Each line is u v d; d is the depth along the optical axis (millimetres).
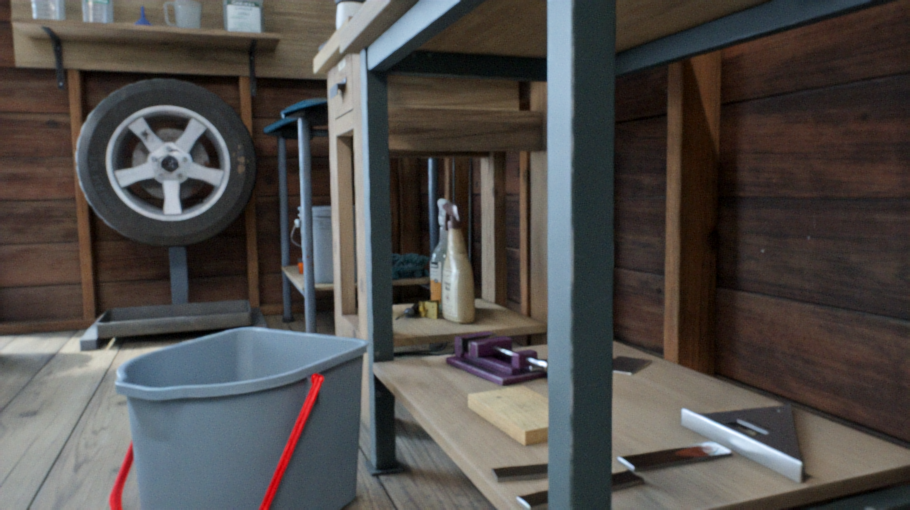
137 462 947
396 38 972
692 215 1192
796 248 1055
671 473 717
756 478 702
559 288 536
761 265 1124
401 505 1092
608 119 517
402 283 2121
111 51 2489
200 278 2759
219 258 2777
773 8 884
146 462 923
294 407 955
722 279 1212
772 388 1112
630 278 1479
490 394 940
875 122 918
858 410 964
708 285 1217
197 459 895
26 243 2537
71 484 1189
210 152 2732
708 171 1196
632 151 1450
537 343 1602
